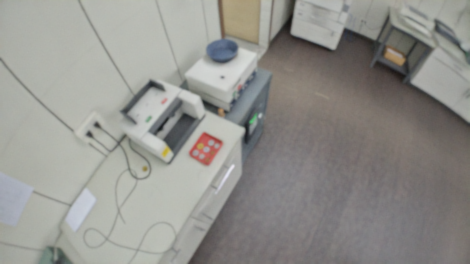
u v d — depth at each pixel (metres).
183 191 0.756
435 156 1.547
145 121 0.746
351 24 2.429
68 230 0.656
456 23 1.360
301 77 2.092
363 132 1.730
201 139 0.865
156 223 0.690
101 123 0.718
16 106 0.390
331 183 1.510
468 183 1.332
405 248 1.167
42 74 0.443
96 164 0.808
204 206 0.935
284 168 1.595
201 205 0.879
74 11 0.446
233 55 0.933
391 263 1.128
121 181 0.777
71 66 0.531
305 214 1.402
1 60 0.292
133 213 0.710
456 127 1.705
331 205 1.421
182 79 1.162
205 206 0.953
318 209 1.414
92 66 0.609
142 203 0.731
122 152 0.847
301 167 1.592
